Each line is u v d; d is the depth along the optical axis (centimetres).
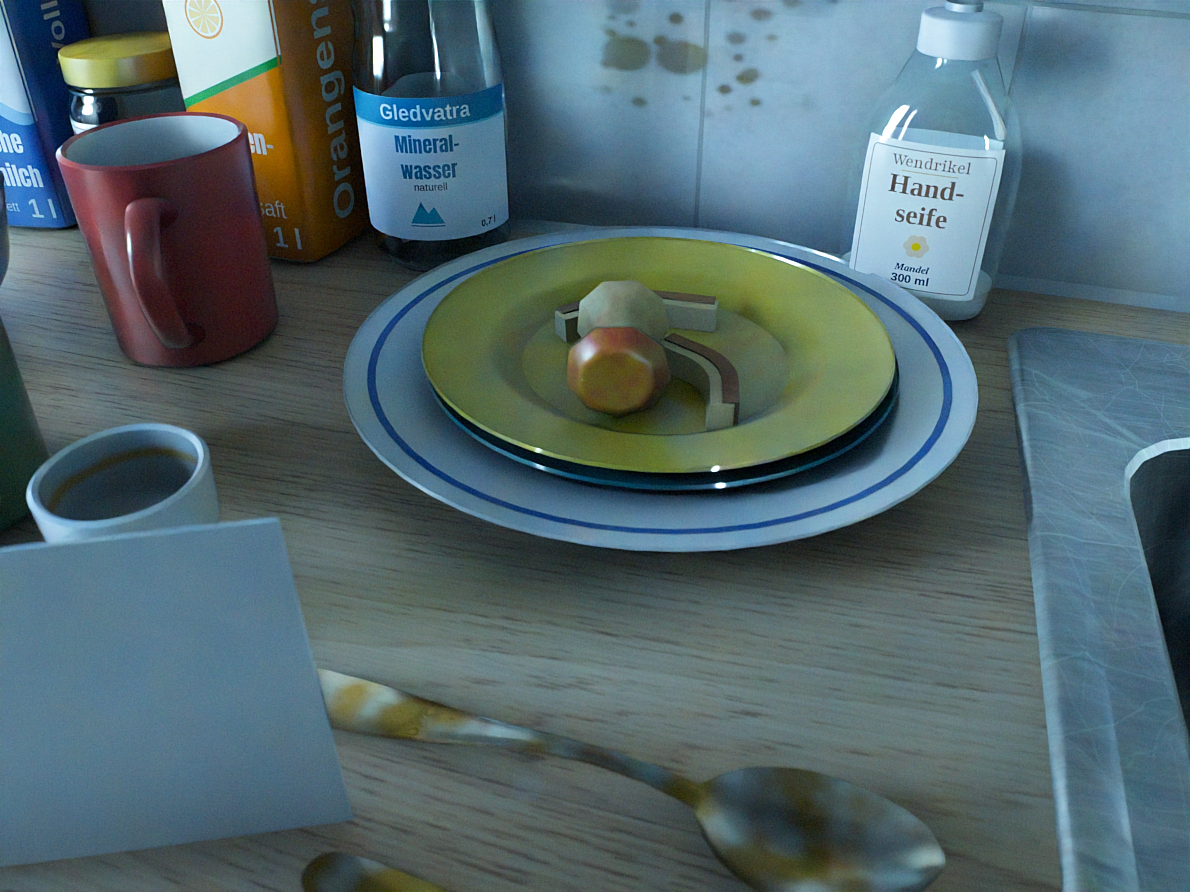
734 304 44.8
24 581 18.7
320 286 50.8
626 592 31.7
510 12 50.3
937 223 43.9
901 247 45.1
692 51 48.7
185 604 19.7
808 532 30.6
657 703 27.9
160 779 22.5
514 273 45.4
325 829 24.5
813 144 49.6
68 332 46.8
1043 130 46.0
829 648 29.6
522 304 43.6
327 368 43.7
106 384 42.7
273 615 20.3
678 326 43.3
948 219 43.6
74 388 42.4
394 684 28.5
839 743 26.7
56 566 18.6
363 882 23.0
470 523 34.7
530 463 33.6
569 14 49.5
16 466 33.8
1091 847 23.5
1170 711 27.1
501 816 24.9
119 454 29.2
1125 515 34.5
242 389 42.3
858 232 46.1
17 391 33.8
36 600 19.0
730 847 23.3
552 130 53.3
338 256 53.9
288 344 45.6
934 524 34.5
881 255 45.8
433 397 38.6
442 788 25.6
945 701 27.9
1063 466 36.9
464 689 28.4
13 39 51.0
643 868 23.6
